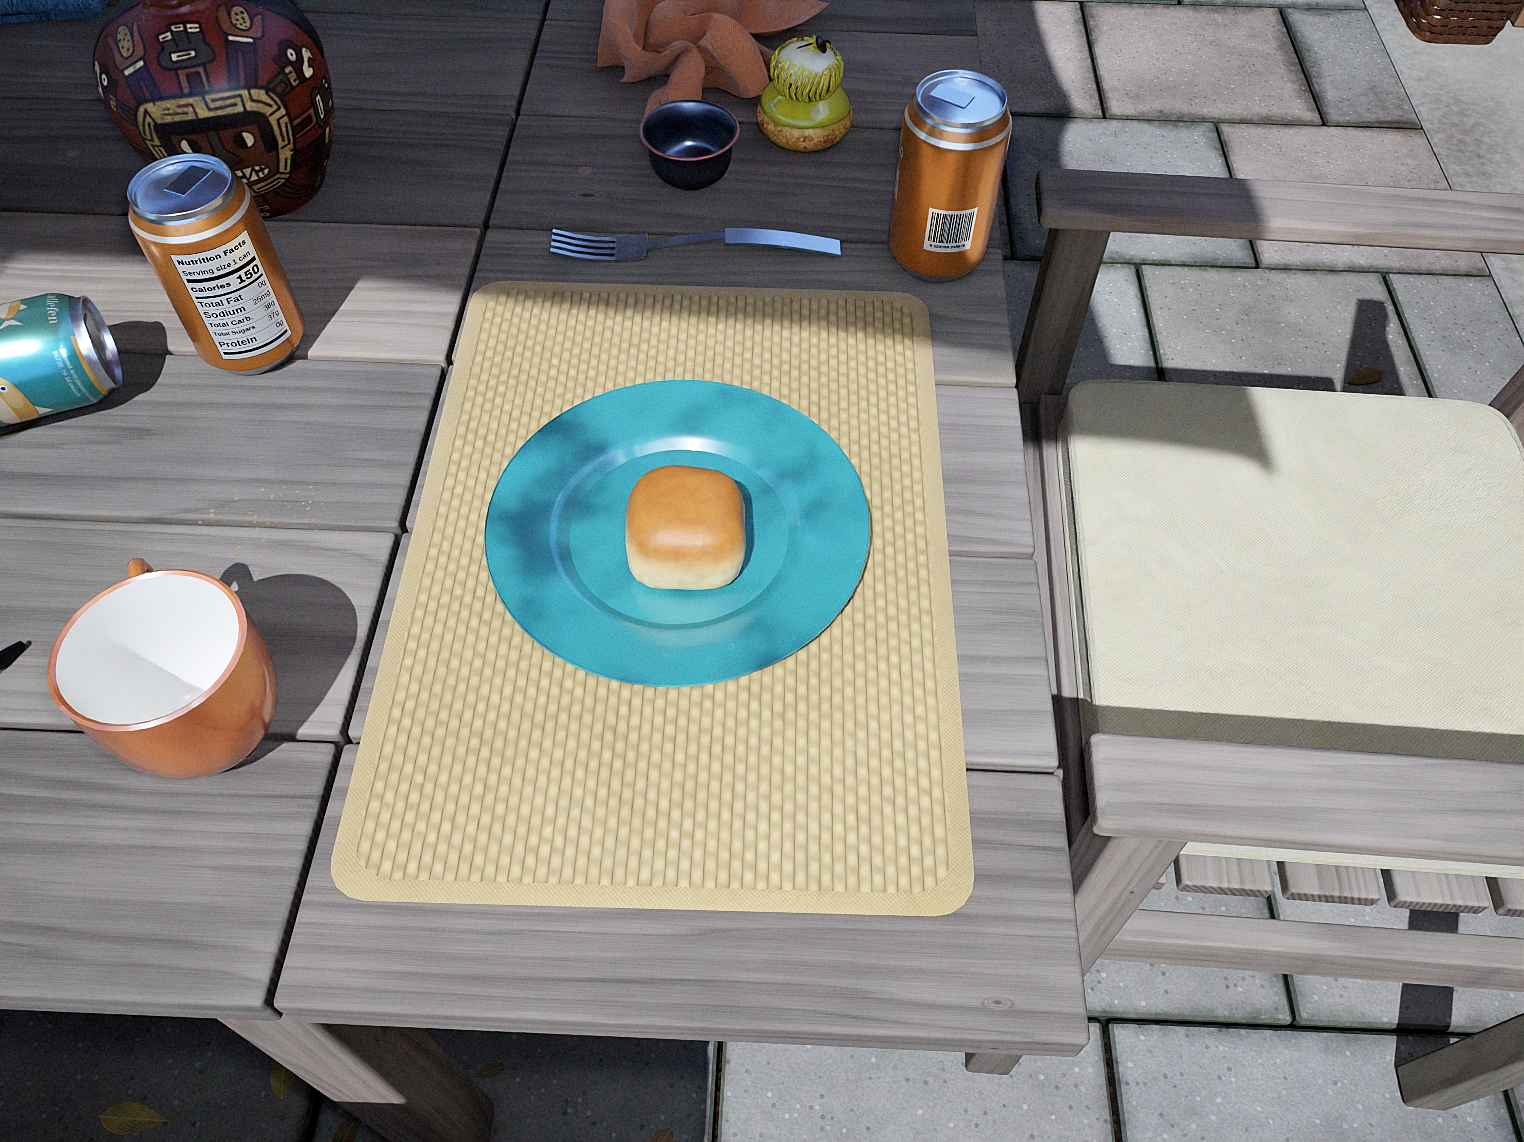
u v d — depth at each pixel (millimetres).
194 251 641
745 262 795
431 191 833
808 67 826
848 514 648
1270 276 1901
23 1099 1171
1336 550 981
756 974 521
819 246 797
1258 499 1009
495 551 628
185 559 646
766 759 578
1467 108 2174
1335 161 2079
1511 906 855
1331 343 1813
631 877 543
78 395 679
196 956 522
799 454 674
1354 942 858
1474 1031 1228
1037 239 1947
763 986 518
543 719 589
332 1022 528
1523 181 2050
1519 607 945
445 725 586
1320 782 672
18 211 822
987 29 2313
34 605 628
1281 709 892
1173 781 672
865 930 533
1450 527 992
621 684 601
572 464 669
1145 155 2082
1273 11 2360
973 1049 523
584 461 671
